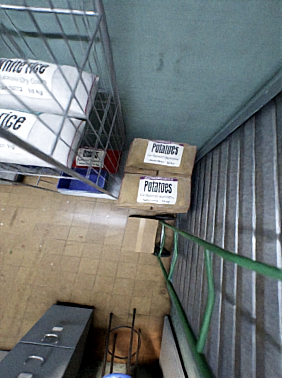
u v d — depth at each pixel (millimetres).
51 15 401
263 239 384
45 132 383
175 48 449
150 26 402
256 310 370
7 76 405
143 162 843
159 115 766
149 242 978
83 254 1170
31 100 435
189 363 693
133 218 1017
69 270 1142
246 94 585
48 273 1136
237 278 451
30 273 1136
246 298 406
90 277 1131
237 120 576
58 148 396
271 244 364
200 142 998
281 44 412
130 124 873
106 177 989
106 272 1139
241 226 473
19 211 1249
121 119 766
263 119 465
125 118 821
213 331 517
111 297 1099
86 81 456
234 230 511
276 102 429
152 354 1018
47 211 1250
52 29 433
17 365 635
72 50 487
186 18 378
